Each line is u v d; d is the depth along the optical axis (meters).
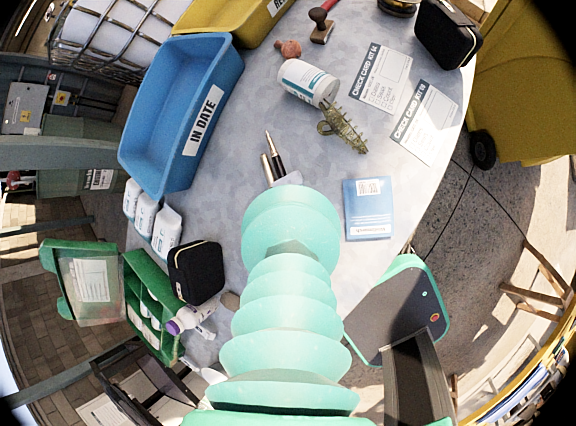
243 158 0.317
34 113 0.697
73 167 0.430
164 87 0.350
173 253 0.278
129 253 0.415
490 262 0.627
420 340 0.556
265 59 0.283
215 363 0.419
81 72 1.063
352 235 0.259
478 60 0.315
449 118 0.186
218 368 0.368
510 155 0.361
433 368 0.377
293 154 0.285
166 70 0.325
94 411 0.396
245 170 0.318
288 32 0.260
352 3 0.203
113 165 0.598
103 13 0.272
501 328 0.526
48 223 1.505
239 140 0.317
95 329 1.283
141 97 0.319
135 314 0.450
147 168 0.365
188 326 0.289
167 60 0.309
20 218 1.225
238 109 0.312
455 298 0.733
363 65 0.225
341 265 0.274
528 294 0.307
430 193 0.215
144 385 0.942
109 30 0.377
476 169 0.647
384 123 0.230
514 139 0.310
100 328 1.344
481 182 0.640
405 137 0.220
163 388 0.860
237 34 0.231
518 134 0.277
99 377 0.403
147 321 0.435
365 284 0.262
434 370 0.365
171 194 0.393
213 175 0.343
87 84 1.246
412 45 0.185
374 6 0.189
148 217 0.381
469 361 0.627
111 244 0.399
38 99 0.663
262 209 0.057
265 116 0.295
